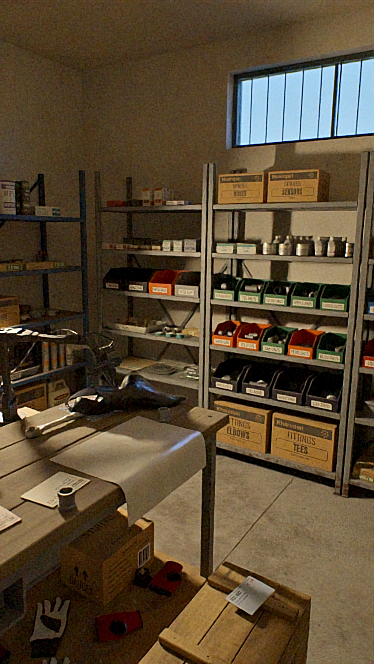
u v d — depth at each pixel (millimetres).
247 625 1526
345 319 3090
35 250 3734
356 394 2715
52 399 3479
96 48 3413
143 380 1888
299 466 2972
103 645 1562
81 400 1730
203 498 1818
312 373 3156
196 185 3516
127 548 1801
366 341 2996
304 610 1595
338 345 2919
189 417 1754
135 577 1830
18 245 3596
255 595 1618
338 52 2891
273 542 2416
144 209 3293
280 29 3024
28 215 3068
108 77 3784
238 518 2617
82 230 3494
